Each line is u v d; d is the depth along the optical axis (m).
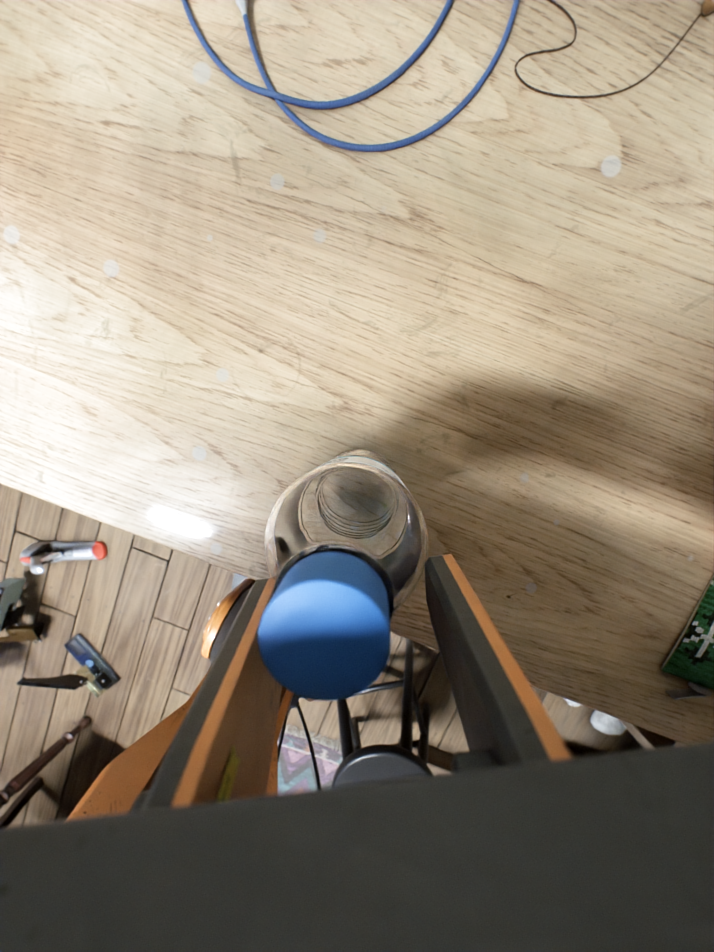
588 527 0.255
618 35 0.209
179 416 0.259
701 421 0.239
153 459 0.265
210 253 0.240
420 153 0.224
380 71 0.219
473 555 0.262
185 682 1.204
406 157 0.225
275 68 0.221
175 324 0.249
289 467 0.260
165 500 0.269
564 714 1.036
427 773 0.753
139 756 0.269
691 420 0.240
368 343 0.244
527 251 0.229
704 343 0.232
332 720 1.196
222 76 0.224
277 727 0.325
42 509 1.137
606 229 0.225
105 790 0.247
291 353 0.247
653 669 0.268
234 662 0.068
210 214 0.236
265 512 0.266
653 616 0.262
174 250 0.241
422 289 0.236
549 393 0.242
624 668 0.269
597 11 0.208
